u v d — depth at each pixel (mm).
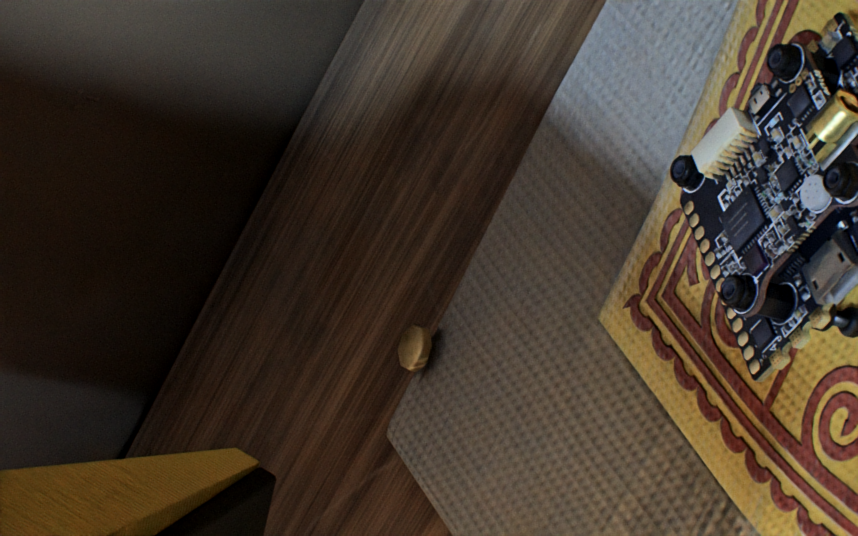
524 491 328
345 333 392
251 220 430
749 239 258
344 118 408
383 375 379
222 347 429
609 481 311
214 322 434
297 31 418
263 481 177
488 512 334
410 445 355
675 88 318
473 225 365
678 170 270
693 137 302
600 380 318
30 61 399
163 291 442
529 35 363
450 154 376
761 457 277
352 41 412
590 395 319
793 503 269
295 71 423
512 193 347
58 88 405
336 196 405
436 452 349
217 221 436
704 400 288
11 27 394
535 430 329
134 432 460
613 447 312
